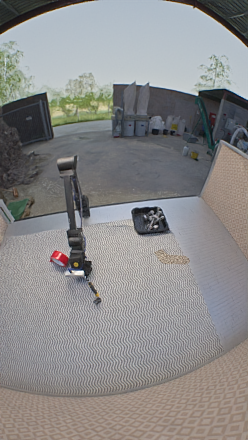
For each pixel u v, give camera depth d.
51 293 0.709
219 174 1.040
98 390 0.389
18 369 0.384
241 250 0.922
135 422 0.169
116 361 0.499
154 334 0.593
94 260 0.870
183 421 0.133
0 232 0.912
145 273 0.823
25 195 2.805
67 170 0.629
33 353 0.468
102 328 0.609
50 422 0.138
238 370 0.266
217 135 5.874
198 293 0.732
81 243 0.689
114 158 4.016
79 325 0.610
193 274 0.816
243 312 0.620
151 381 0.428
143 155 4.247
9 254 0.848
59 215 1.123
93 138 5.649
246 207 0.834
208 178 1.171
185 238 1.001
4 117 4.424
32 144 5.851
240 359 0.335
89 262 0.802
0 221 0.926
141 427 0.143
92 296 0.721
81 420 0.178
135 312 0.672
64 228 1.033
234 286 0.742
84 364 0.476
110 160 3.912
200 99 4.306
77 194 0.905
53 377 0.403
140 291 0.750
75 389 0.379
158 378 0.437
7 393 0.235
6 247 0.884
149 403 0.267
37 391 0.327
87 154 4.271
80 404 0.286
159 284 0.777
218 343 0.525
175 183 3.177
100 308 0.679
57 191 2.871
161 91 5.407
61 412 0.209
